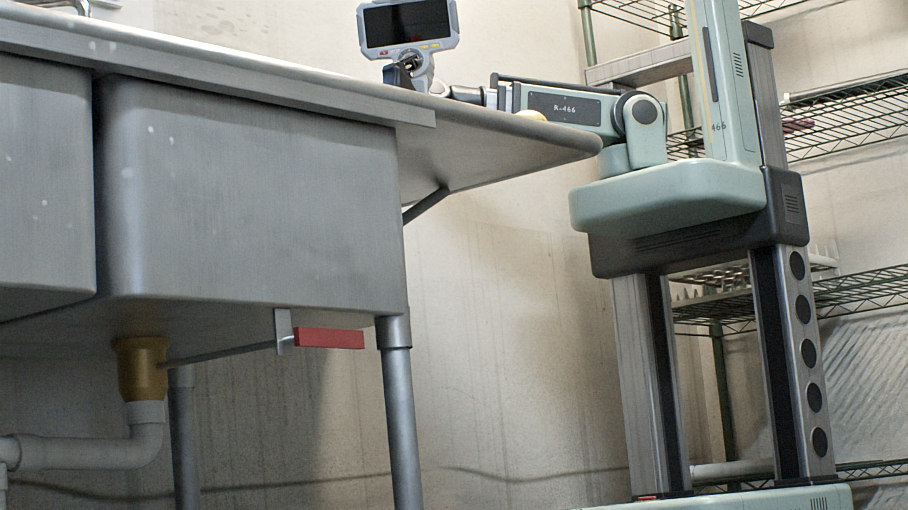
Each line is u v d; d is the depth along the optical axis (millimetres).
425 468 3086
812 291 3155
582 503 3454
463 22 3475
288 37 3034
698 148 3696
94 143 1902
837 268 3626
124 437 2544
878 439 3607
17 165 1746
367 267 2161
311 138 2124
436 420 3140
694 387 3904
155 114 1919
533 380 3407
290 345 2036
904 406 3571
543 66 3679
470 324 3282
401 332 2197
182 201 1927
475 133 2414
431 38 2506
